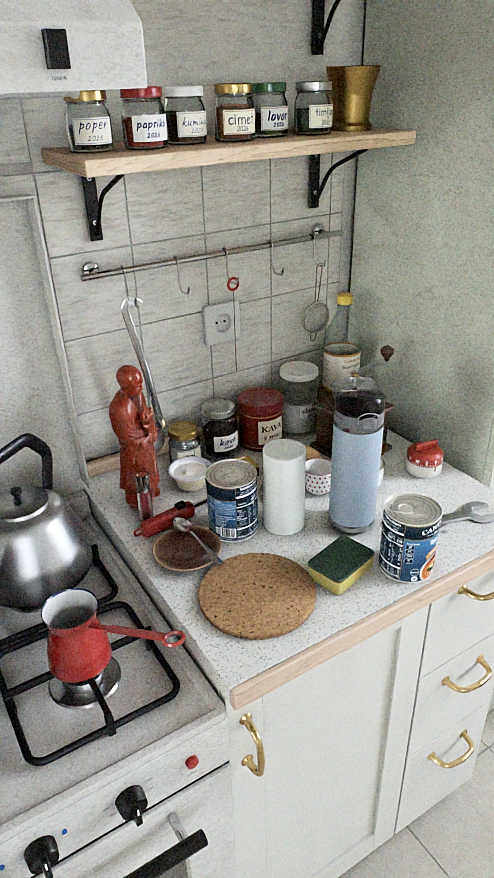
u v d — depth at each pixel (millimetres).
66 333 1160
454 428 1311
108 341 1210
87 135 912
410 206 1245
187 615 956
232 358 1379
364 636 945
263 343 1408
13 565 959
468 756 1338
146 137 936
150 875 814
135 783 825
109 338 1208
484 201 1101
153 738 837
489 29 1007
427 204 1208
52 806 757
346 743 1138
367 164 1310
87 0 574
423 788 1396
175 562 1047
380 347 1433
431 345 1300
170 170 1139
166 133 959
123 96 921
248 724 913
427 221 1219
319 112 1069
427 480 1251
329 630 925
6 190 1012
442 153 1147
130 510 1187
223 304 1299
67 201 1067
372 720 1155
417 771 1340
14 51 544
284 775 1068
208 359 1347
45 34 544
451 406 1301
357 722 1128
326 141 1043
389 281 1351
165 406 1338
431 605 1082
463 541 1089
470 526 1124
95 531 1208
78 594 887
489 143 1062
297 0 1139
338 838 1286
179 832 860
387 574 1018
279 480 1059
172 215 1175
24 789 781
